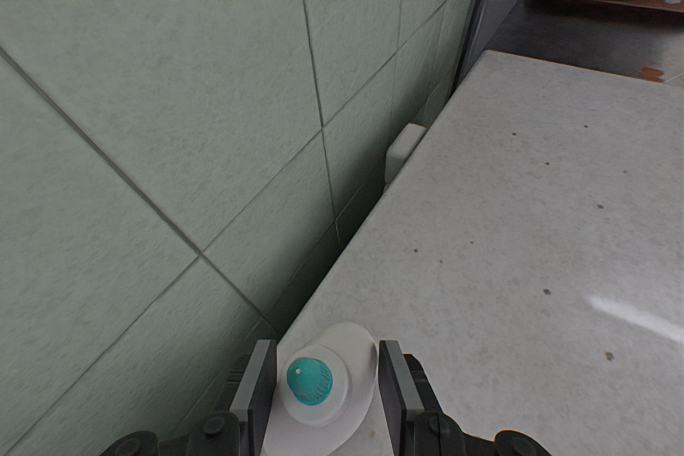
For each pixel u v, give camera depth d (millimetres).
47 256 125
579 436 170
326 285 236
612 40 696
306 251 354
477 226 254
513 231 248
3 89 95
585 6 799
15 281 119
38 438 158
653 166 273
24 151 105
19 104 99
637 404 176
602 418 174
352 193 403
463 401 185
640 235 236
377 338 210
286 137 229
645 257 226
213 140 172
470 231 252
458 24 487
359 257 247
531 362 193
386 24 286
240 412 83
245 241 241
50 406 156
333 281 237
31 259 121
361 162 383
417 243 250
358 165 378
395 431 91
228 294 252
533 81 361
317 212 334
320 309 226
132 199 146
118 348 178
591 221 247
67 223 126
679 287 211
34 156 108
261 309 318
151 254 169
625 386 182
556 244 238
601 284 217
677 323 199
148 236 163
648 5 726
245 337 314
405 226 260
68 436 174
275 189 246
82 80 111
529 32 749
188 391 264
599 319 204
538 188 271
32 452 158
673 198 252
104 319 161
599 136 300
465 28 519
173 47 132
